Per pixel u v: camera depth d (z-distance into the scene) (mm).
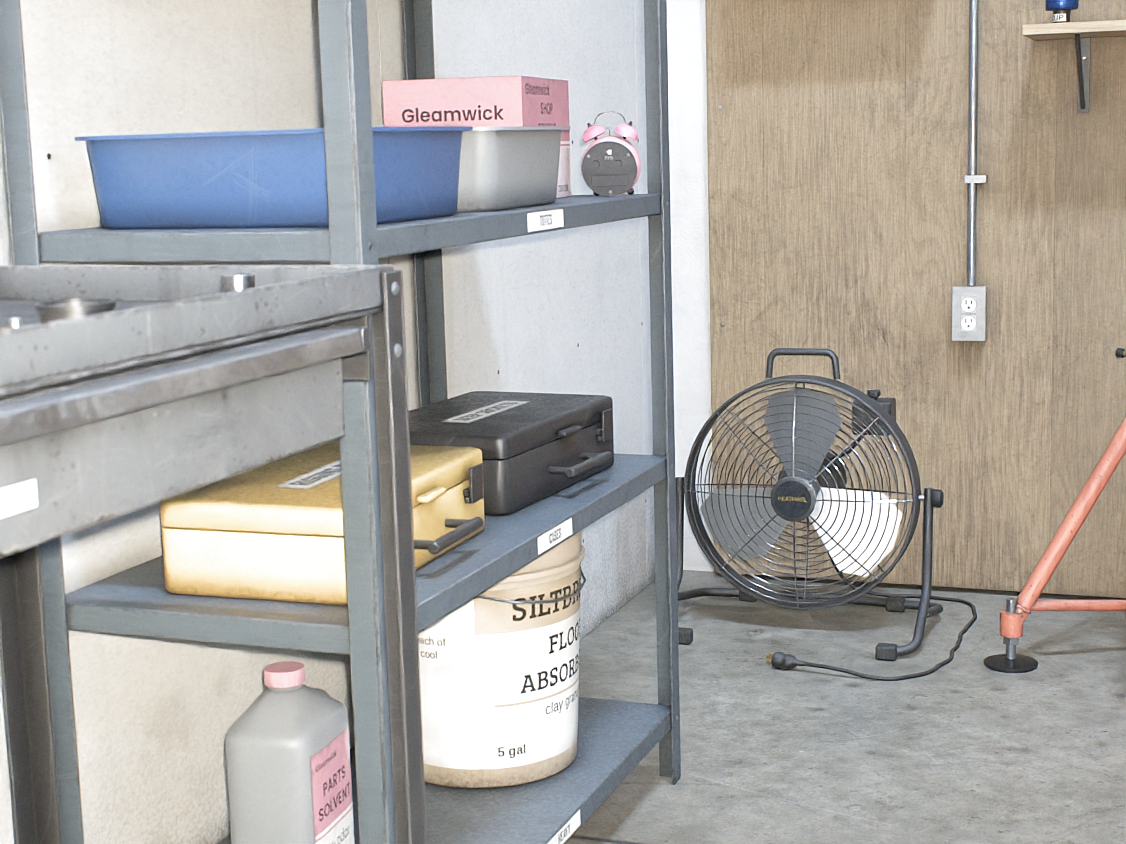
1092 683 3138
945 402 3724
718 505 3550
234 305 1291
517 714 2368
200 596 1885
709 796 2650
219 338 1273
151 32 2051
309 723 1953
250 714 1962
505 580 2319
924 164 3660
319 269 1561
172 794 2141
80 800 1903
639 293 3790
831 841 2468
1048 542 3692
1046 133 3562
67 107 1907
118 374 1161
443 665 2353
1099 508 3643
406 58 2669
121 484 1165
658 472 2591
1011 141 3589
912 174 3672
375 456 1710
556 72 3285
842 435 3816
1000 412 3685
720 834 2504
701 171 3885
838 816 2558
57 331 1096
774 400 3508
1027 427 3670
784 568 3913
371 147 1683
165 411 1211
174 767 2143
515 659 2351
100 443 1142
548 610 2368
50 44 1876
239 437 1303
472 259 2945
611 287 3616
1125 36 3478
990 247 3638
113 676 2018
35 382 1078
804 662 3247
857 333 3768
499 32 3024
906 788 2660
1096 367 3600
